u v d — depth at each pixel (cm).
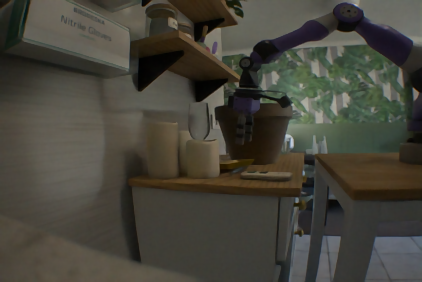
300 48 353.3
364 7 215.8
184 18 85.2
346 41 321.5
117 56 43.9
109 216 50.8
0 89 29.5
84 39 36.0
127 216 56.4
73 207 42.0
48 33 29.5
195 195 48.4
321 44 338.8
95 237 46.2
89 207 45.7
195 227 48.9
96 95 48.4
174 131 53.7
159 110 71.0
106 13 48.9
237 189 43.9
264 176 48.1
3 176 30.0
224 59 400.9
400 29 257.4
